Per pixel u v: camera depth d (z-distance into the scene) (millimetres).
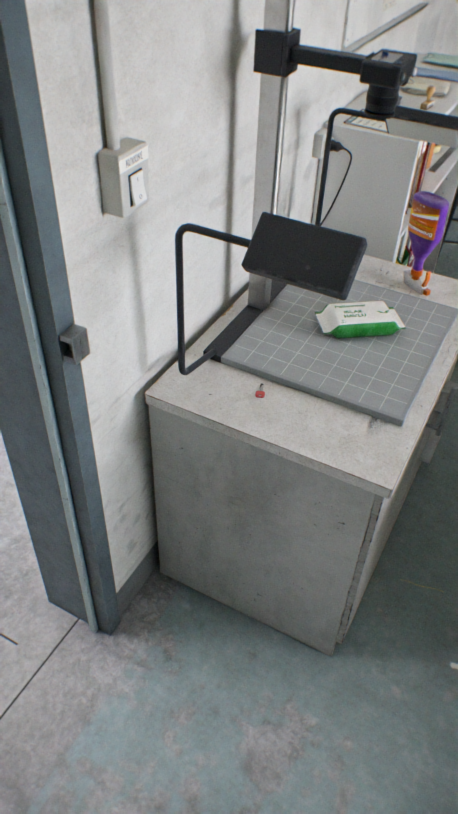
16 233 1048
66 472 1431
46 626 1880
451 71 2482
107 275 1262
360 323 1637
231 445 1501
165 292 1490
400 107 1653
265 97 1413
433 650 1859
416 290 1878
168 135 1285
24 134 936
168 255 1445
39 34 914
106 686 1755
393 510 1806
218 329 1719
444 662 1833
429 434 2143
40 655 1814
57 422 1333
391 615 1937
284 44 1318
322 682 1780
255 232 1181
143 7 1090
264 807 1551
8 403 1382
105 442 1479
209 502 1677
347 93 2124
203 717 1702
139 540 1846
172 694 1744
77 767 1604
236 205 1668
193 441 1560
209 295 1707
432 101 2146
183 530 1816
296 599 1748
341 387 1524
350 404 1490
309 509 1502
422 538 2151
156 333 1519
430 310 1778
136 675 1780
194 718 1699
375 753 1648
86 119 1059
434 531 2173
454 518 2217
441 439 2502
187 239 1498
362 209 2118
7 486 2265
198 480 1643
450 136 1650
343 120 2036
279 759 1631
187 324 1649
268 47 1337
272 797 1567
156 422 1586
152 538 1928
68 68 985
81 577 1690
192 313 1653
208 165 1468
